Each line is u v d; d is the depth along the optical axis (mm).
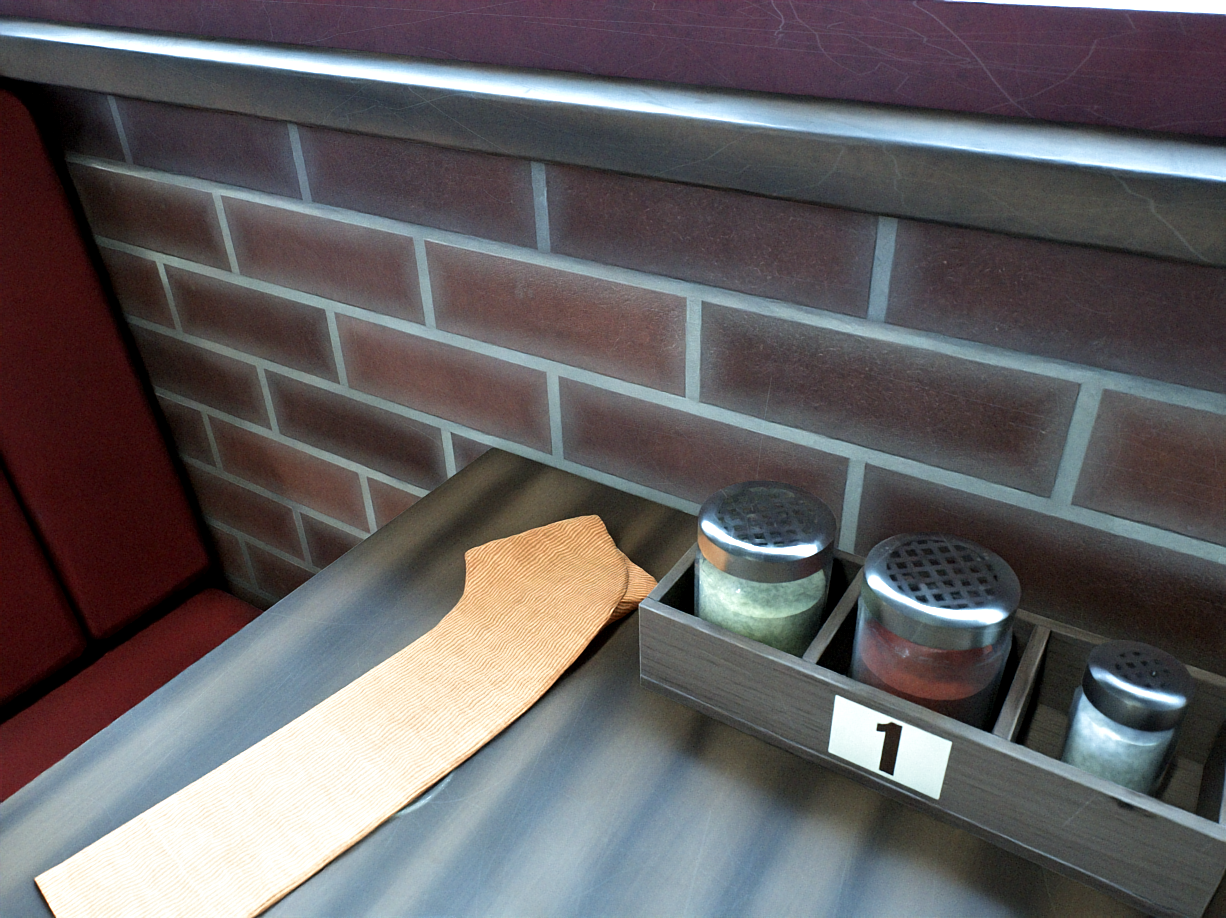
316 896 397
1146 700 369
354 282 702
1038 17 419
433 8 592
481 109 520
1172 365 423
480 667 502
